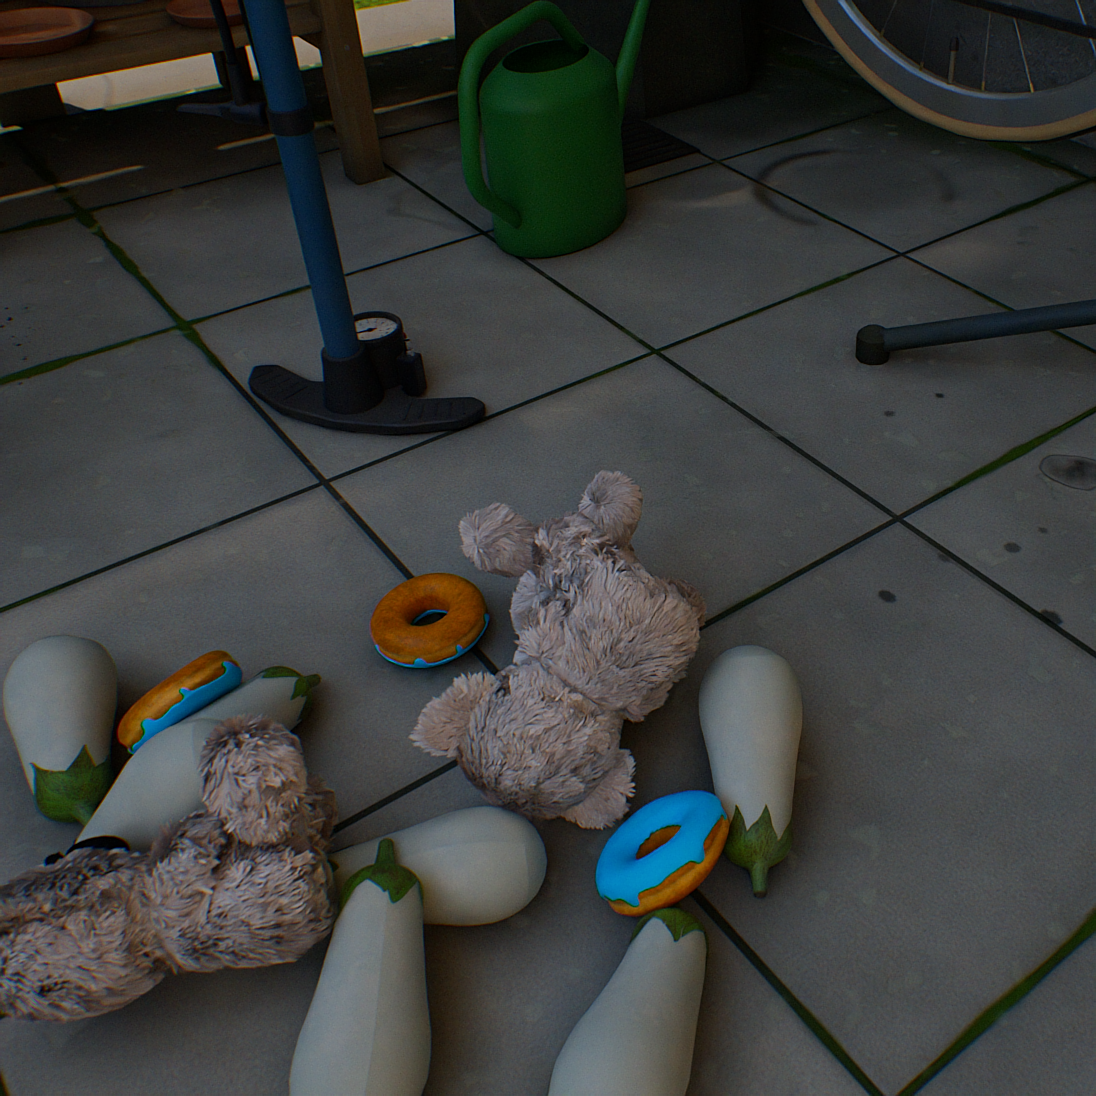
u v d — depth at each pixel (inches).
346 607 42.73
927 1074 29.84
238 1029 30.48
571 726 32.93
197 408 52.48
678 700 39.50
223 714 35.34
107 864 28.64
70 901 26.95
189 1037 30.30
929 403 53.70
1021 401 53.94
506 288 61.51
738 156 75.59
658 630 32.90
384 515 46.85
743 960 32.20
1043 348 57.63
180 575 43.93
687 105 81.89
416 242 65.46
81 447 50.08
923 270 63.79
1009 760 37.73
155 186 70.67
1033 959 32.36
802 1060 30.08
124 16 65.94
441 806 36.01
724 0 80.31
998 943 32.72
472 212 68.55
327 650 41.05
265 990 31.32
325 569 44.31
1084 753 38.00
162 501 47.32
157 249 64.32
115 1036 30.29
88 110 81.30
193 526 46.14
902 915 33.35
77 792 34.28
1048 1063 30.12
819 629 42.23
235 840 29.21
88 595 43.02
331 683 39.85
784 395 54.03
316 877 29.35
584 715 33.38
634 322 58.98
